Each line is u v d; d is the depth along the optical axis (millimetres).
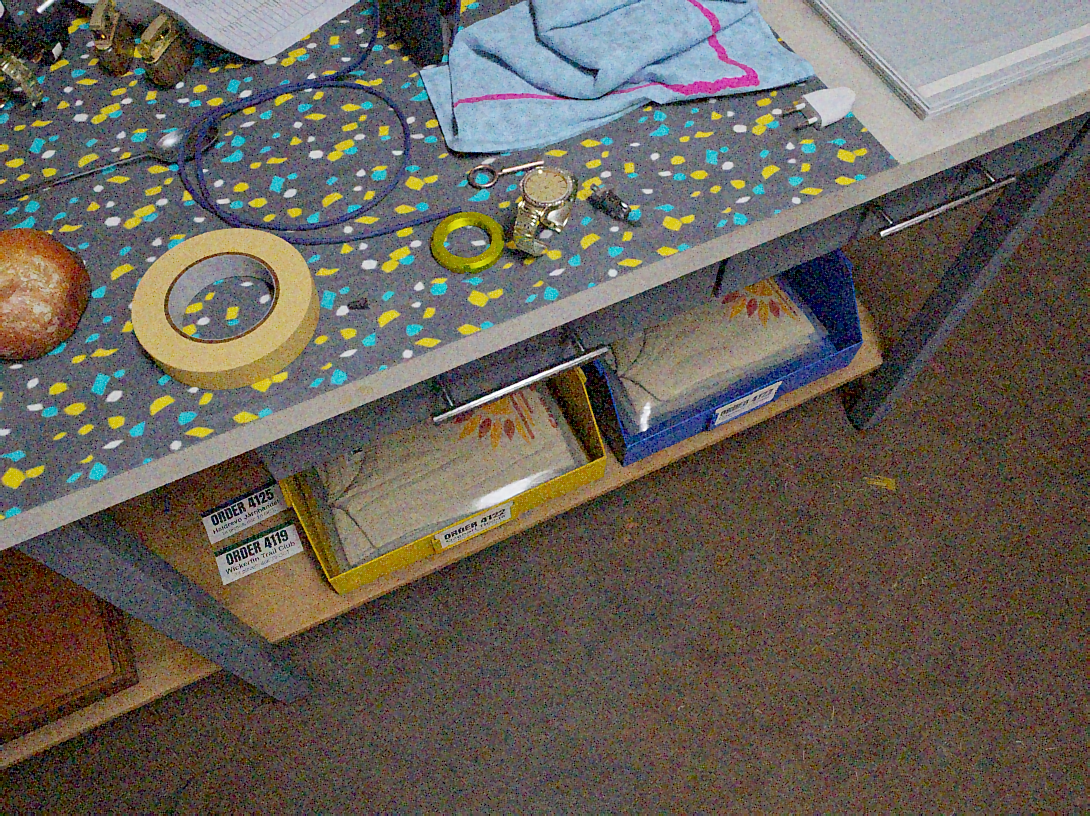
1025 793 1283
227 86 743
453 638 1396
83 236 659
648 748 1313
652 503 1515
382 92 740
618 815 1267
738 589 1438
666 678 1365
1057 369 1656
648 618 1413
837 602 1427
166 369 583
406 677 1365
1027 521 1499
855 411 1563
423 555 1248
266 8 795
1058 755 1310
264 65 757
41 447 569
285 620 1211
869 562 1462
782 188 685
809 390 1401
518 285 636
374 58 762
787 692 1355
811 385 1405
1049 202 1039
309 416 608
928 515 1505
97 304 627
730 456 1561
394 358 604
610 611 1419
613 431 1298
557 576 1448
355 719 1334
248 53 758
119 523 1284
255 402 586
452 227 659
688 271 686
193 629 924
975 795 1282
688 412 1375
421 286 636
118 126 718
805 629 1405
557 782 1289
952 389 1633
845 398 1623
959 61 742
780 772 1297
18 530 562
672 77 715
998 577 1449
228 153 703
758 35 769
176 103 732
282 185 686
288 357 595
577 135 714
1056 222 1841
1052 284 1758
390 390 629
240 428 581
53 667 1122
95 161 698
